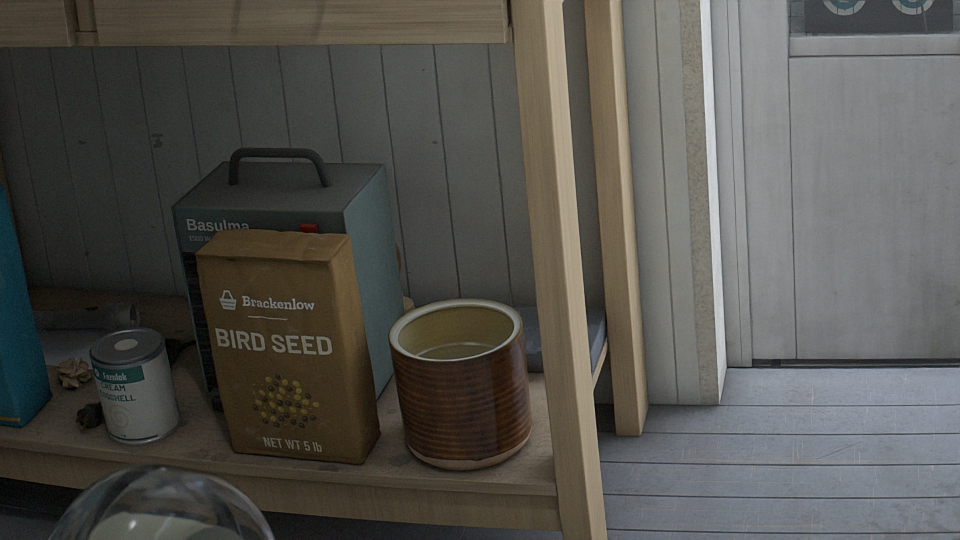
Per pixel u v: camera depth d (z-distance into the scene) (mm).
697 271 2068
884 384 2174
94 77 2039
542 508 1652
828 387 2170
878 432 2037
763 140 2143
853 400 2129
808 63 2110
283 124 2040
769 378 2202
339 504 1669
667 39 1977
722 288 2201
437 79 2010
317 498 1669
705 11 2026
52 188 2093
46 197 2098
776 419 2081
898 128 2129
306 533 1780
